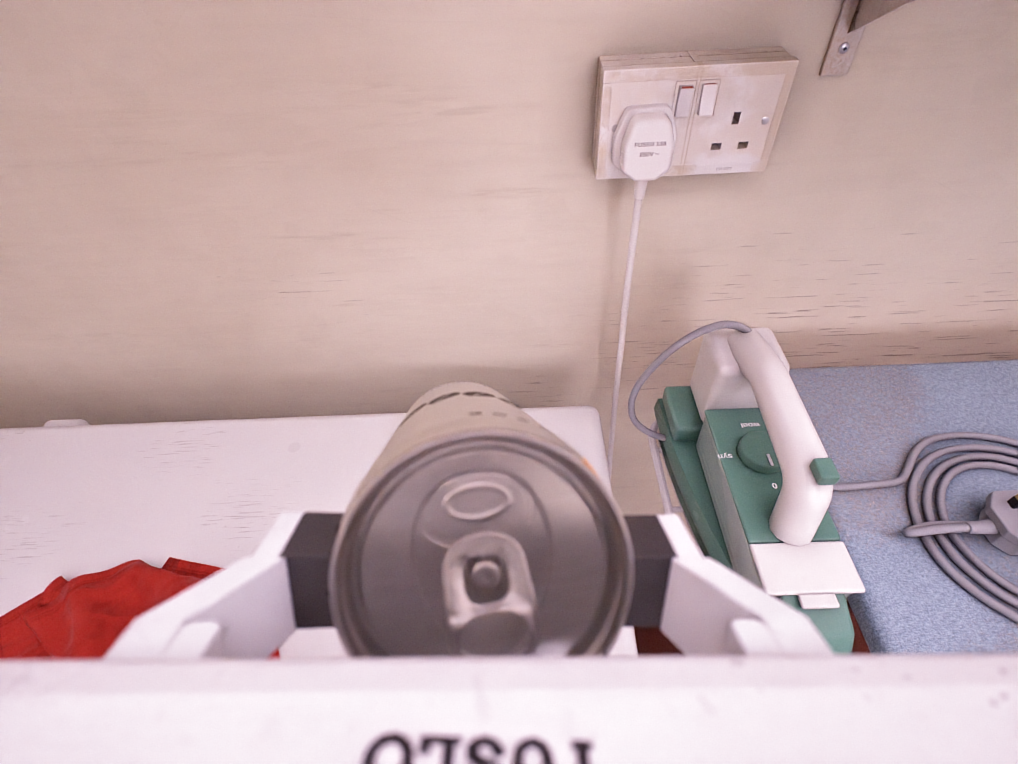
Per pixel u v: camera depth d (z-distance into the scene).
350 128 0.466
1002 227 0.546
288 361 0.674
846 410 0.532
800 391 0.551
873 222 0.540
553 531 0.102
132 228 0.534
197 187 0.504
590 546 0.103
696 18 0.409
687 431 0.489
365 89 0.443
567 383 0.710
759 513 0.396
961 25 0.415
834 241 0.556
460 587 0.097
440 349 0.662
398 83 0.440
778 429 0.373
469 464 0.099
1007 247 0.564
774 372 0.398
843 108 0.459
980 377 0.553
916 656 0.074
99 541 0.504
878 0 0.378
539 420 0.578
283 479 0.542
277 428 0.587
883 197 0.520
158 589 0.449
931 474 0.472
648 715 0.063
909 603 0.405
